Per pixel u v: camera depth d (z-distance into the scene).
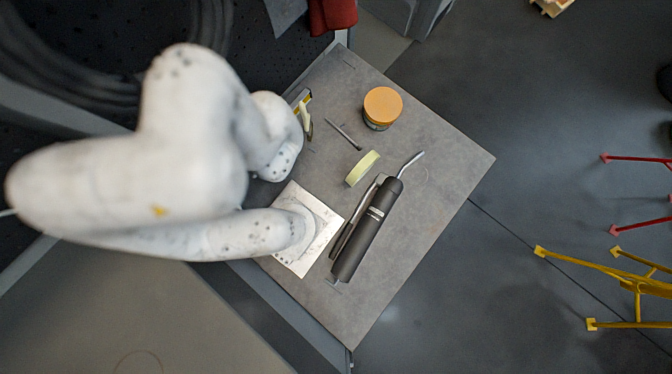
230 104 0.201
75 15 0.256
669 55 1.737
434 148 0.671
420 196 0.646
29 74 0.205
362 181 0.654
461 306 1.426
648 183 1.562
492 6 1.818
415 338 1.395
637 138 1.619
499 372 1.361
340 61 0.722
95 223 0.167
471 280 1.453
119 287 0.398
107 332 0.385
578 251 1.483
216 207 0.174
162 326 0.386
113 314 0.390
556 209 1.532
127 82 0.275
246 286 0.486
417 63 1.729
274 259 0.616
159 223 0.177
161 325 0.387
